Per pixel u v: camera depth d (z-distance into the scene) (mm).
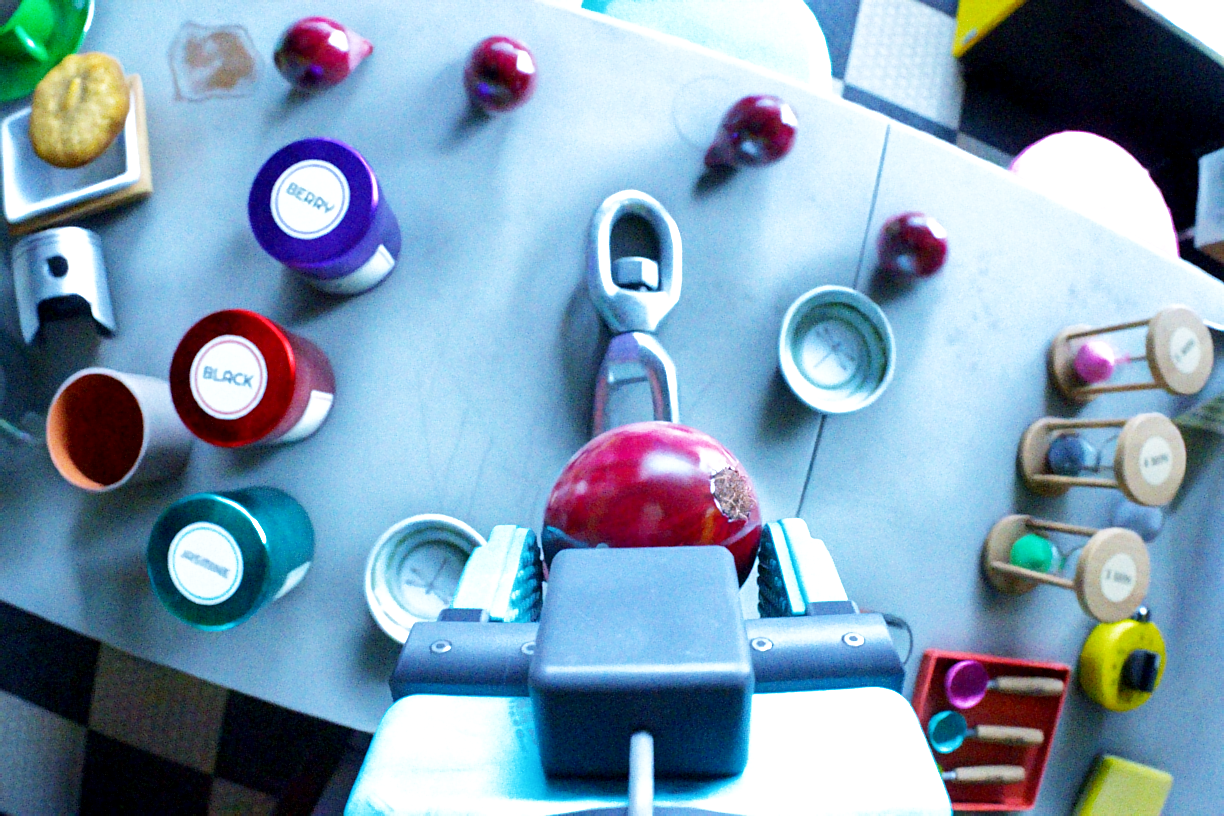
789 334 560
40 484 488
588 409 550
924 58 1608
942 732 578
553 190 551
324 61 482
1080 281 616
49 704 1288
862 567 577
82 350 496
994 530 587
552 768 106
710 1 845
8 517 482
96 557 493
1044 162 911
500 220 545
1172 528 626
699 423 562
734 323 568
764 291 572
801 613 158
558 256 550
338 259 427
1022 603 598
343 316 527
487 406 540
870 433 581
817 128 583
